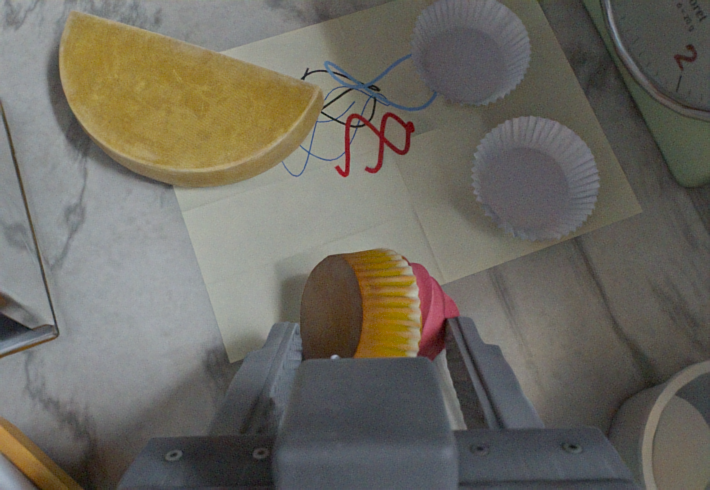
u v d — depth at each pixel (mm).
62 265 274
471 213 290
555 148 296
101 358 265
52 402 259
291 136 268
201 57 270
